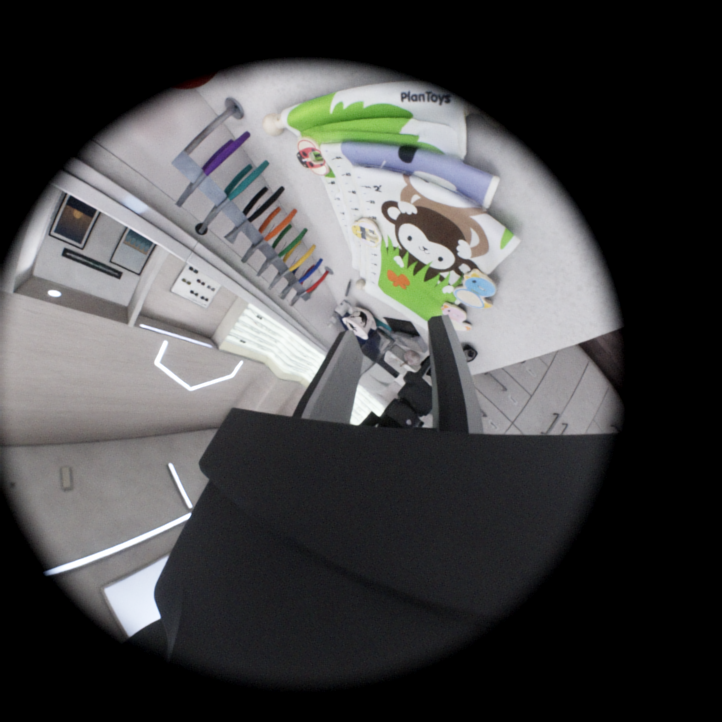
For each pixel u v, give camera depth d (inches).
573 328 2.97
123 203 4.78
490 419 24.88
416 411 14.53
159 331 64.23
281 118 3.16
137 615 23.79
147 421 85.74
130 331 53.17
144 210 5.75
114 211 4.65
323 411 2.37
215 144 5.41
